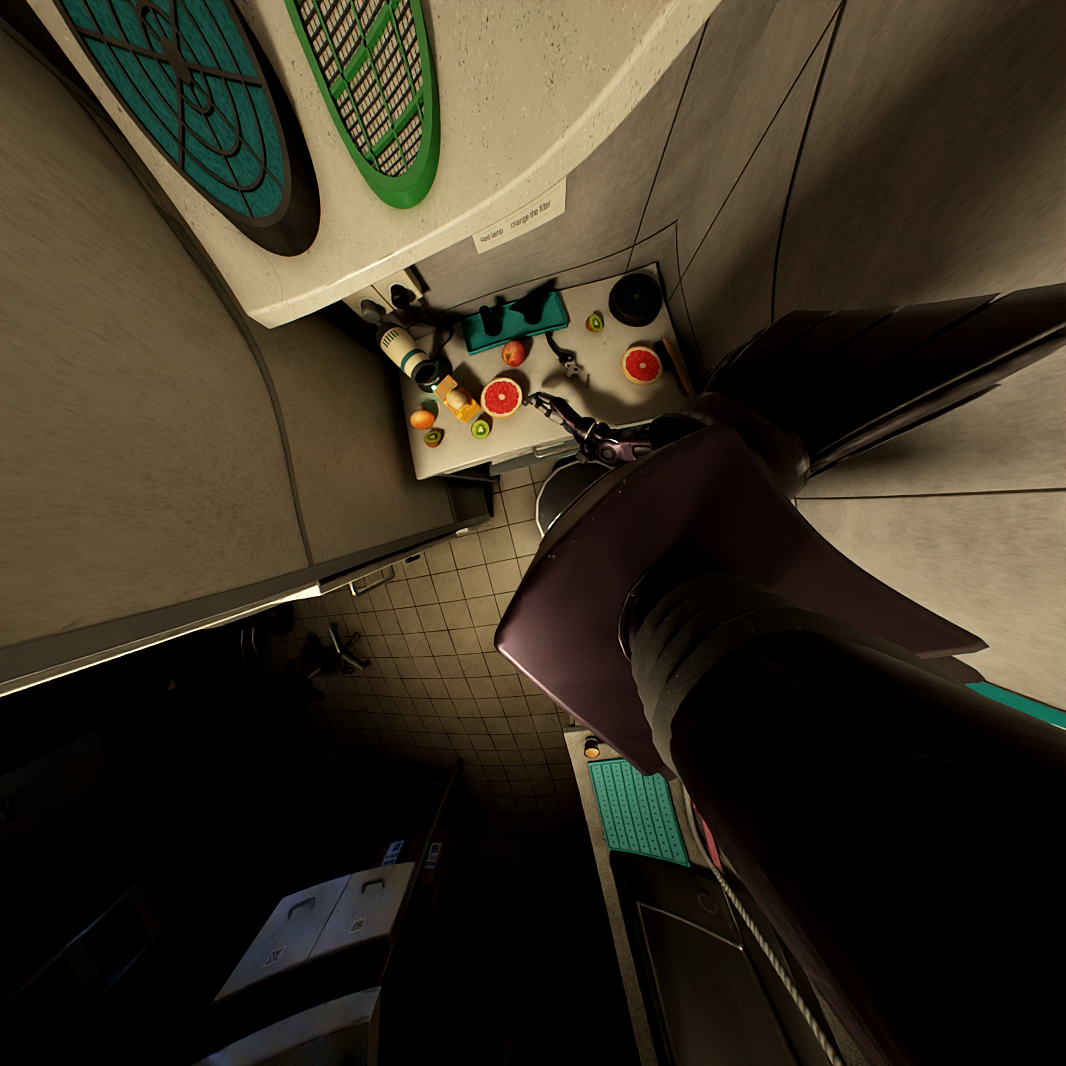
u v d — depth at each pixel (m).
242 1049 1.294
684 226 0.524
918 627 0.106
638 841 0.788
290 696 1.447
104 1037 2.649
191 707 2.371
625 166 0.443
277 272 0.314
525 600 0.131
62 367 0.266
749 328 0.416
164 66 0.286
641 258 0.593
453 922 1.635
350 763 2.202
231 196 0.292
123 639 0.243
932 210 0.285
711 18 0.395
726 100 0.447
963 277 0.271
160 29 0.282
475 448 0.739
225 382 0.338
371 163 0.274
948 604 0.305
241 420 0.339
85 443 0.256
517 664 0.137
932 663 0.171
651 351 0.592
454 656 1.826
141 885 2.529
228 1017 1.392
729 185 0.439
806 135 0.363
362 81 0.268
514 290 0.631
